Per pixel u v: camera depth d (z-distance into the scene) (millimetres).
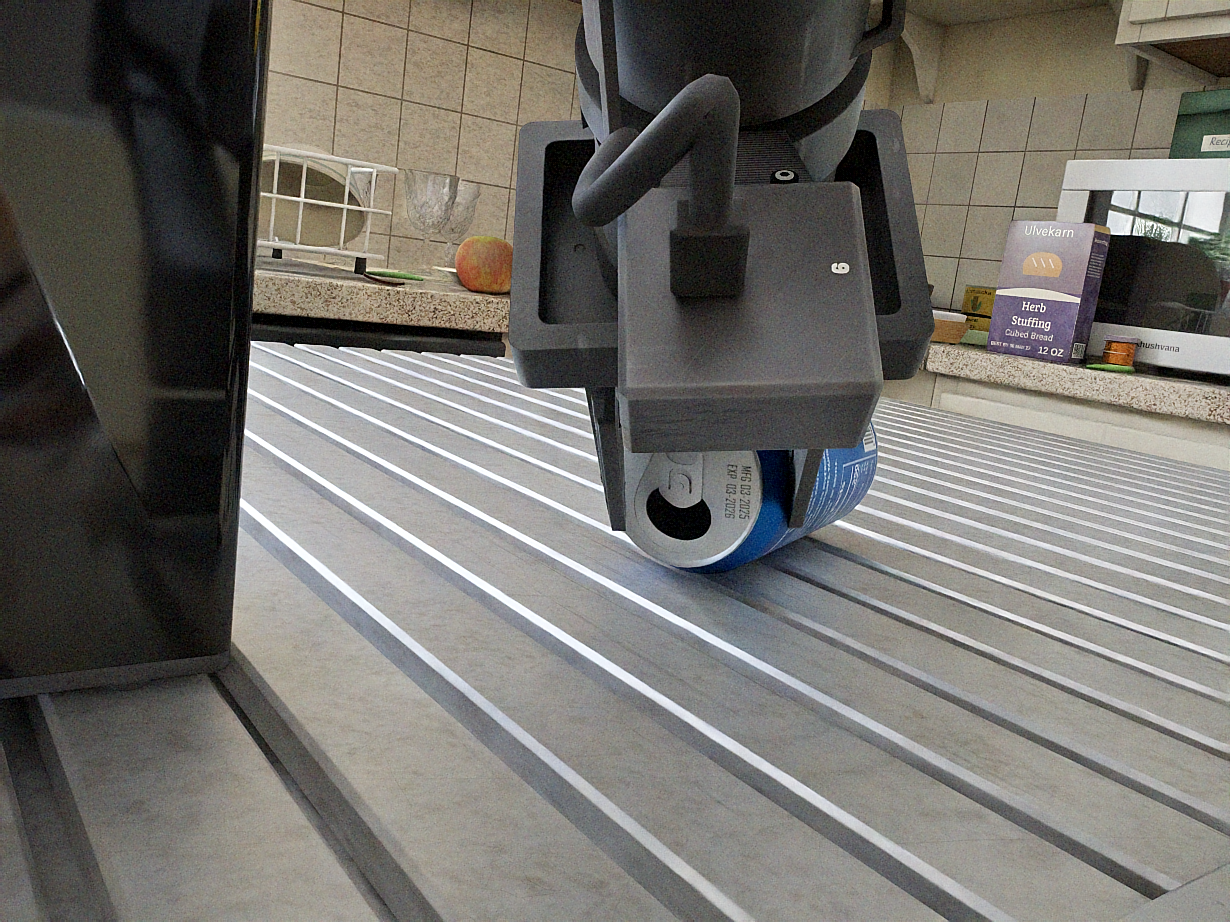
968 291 2049
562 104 1852
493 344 1162
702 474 329
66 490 193
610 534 395
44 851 175
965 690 272
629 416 170
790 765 215
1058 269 1432
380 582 298
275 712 214
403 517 373
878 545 425
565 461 521
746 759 219
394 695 225
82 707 201
